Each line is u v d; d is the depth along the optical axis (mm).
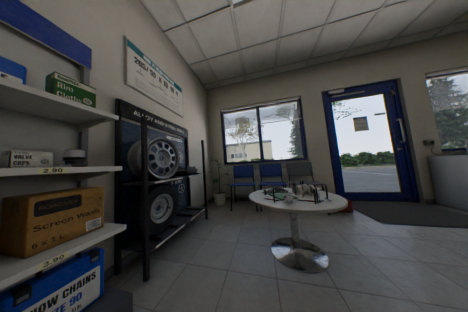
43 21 681
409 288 722
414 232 1241
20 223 469
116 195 980
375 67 2223
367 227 1377
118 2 1159
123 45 1168
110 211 953
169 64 1789
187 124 2102
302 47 2074
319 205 819
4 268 411
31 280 489
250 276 858
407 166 2072
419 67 2068
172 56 1874
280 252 1050
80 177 763
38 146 656
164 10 1487
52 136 703
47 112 625
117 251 946
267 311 650
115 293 662
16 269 403
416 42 2098
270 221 1650
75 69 819
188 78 2273
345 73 2336
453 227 1284
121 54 1142
